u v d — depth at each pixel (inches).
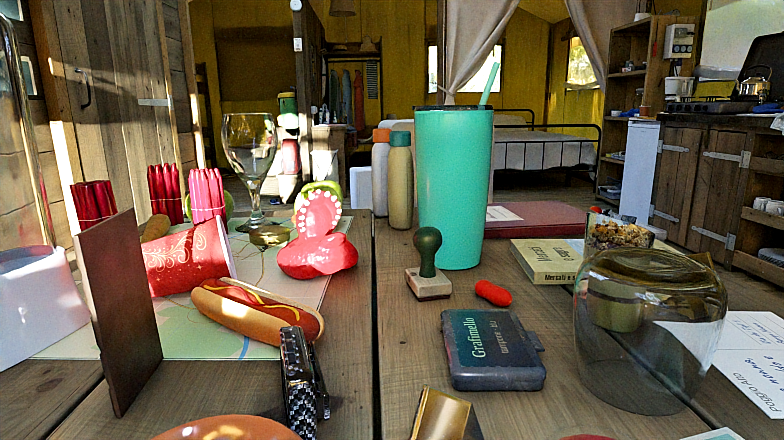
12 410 11.02
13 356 13.01
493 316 14.39
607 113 166.61
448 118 18.20
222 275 17.36
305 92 166.20
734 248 97.56
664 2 155.74
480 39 162.88
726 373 12.01
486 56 163.55
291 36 248.63
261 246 24.28
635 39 160.39
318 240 19.38
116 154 81.91
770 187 94.27
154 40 97.36
